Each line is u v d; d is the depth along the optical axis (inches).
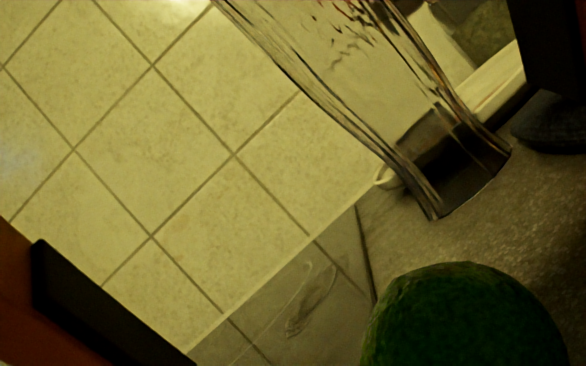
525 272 6.54
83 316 2.08
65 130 25.23
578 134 7.58
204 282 25.44
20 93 25.23
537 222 7.43
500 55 19.58
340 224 20.38
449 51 23.48
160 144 24.92
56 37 24.80
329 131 24.26
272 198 24.77
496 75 19.57
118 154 25.13
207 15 24.15
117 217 25.46
